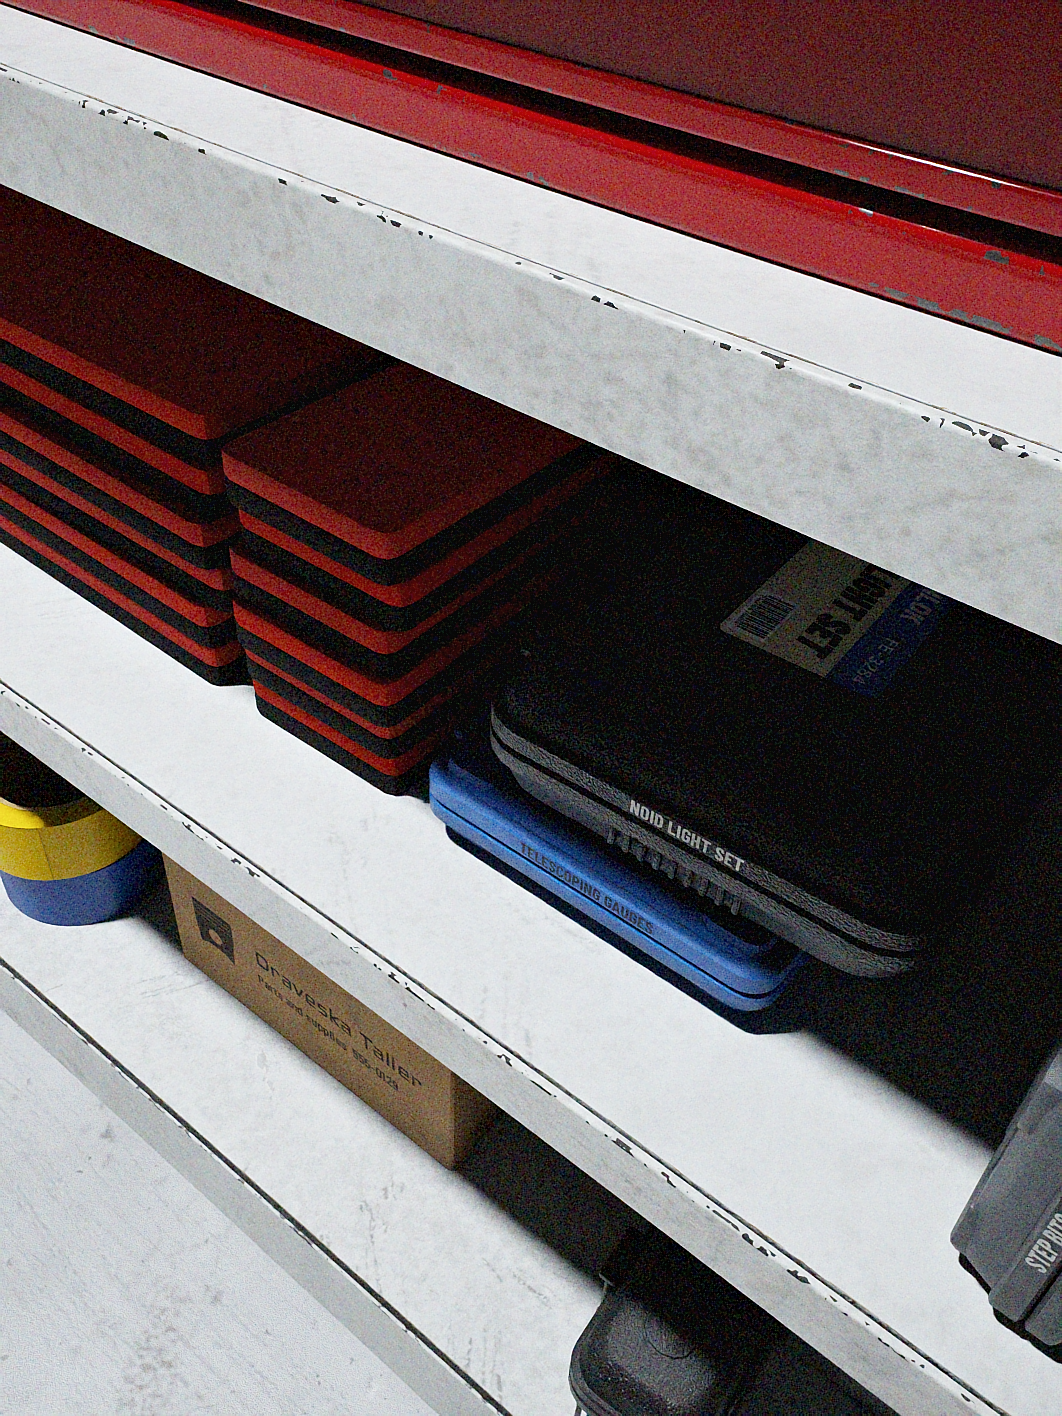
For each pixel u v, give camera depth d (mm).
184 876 721
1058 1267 323
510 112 267
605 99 250
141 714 528
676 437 235
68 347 494
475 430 463
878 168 222
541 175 270
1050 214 209
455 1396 630
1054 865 492
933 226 224
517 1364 620
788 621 436
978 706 408
